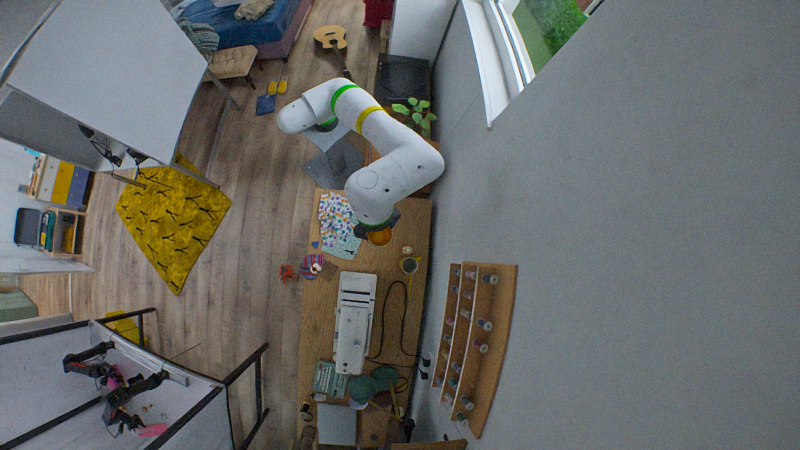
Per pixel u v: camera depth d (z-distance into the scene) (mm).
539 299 361
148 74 814
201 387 962
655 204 145
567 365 248
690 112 80
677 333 94
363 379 748
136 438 757
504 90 611
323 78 2030
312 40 2103
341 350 771
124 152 1204
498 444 329
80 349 834
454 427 541
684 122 91
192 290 1780
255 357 1456
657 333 119
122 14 469
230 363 1709
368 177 430
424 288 1080
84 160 1060
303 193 1891
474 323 512
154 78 869
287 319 1772
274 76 2036
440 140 1153
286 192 1891
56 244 1496
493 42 642
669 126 112
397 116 1277
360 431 982
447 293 716
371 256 1094
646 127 145
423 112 1201
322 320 1057
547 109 351
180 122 1216
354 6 2195
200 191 1873
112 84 607
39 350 485
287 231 1854
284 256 1831
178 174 1895
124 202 1856
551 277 339
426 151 437
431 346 941
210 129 1963
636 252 171
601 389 170
